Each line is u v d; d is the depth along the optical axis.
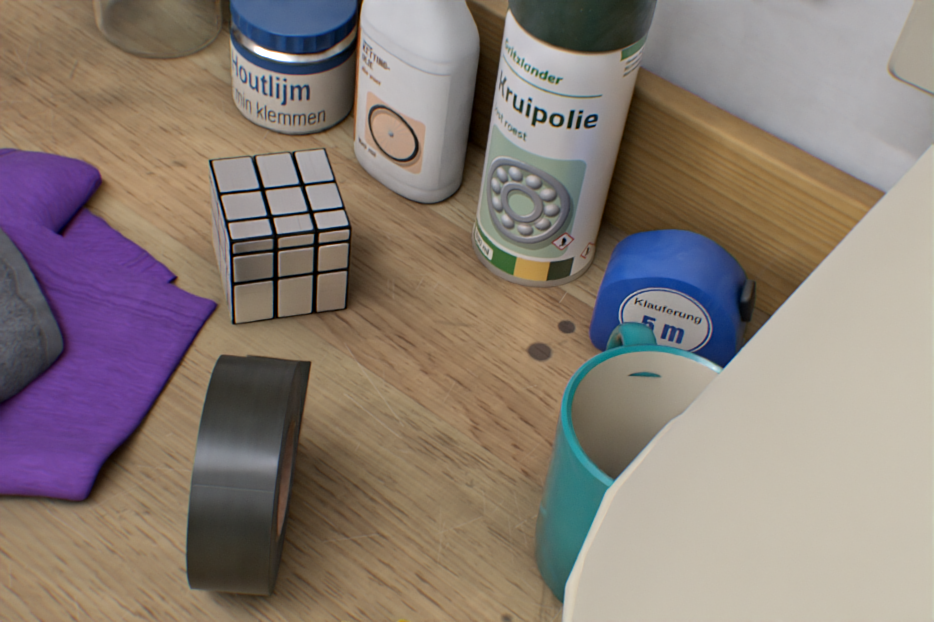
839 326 0.236
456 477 0.615
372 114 0.711
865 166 0.653
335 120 0.764
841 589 0.221
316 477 0.607
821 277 0.262
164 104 0.767
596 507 0.515
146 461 0.604
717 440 0.272
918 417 0.208
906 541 0.209
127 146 0.741
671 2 0.670
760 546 0.242
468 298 0.691
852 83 0.633
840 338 0.234
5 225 0.659
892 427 0.214
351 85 0.762
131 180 0.723
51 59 0.782
